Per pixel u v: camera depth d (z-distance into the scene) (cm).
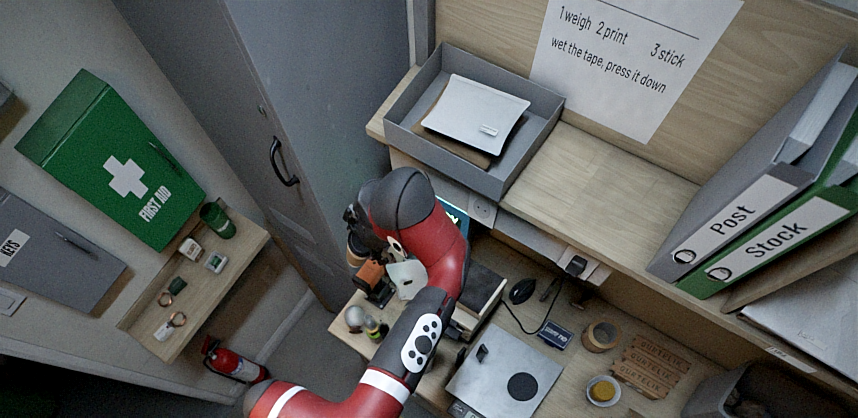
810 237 40.0
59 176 77.8
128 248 107.9
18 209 78.9
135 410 213.4
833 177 38.6
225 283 121.2
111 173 85.2
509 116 60.0
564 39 53.7
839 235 41.2
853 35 37.8
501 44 59.7
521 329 102.7
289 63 53.8
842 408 76.6
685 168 58.5
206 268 123.1
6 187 78.9
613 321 95.3
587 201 61.3
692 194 59.4
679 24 45.0
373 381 43.5
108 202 88.2
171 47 59.5
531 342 101.8
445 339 104.9
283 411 41.1
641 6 45.7
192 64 60.0
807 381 83.5
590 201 61.3
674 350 96.9
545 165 63.3
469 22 59.8
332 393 200.8
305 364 205.5
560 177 62.6
